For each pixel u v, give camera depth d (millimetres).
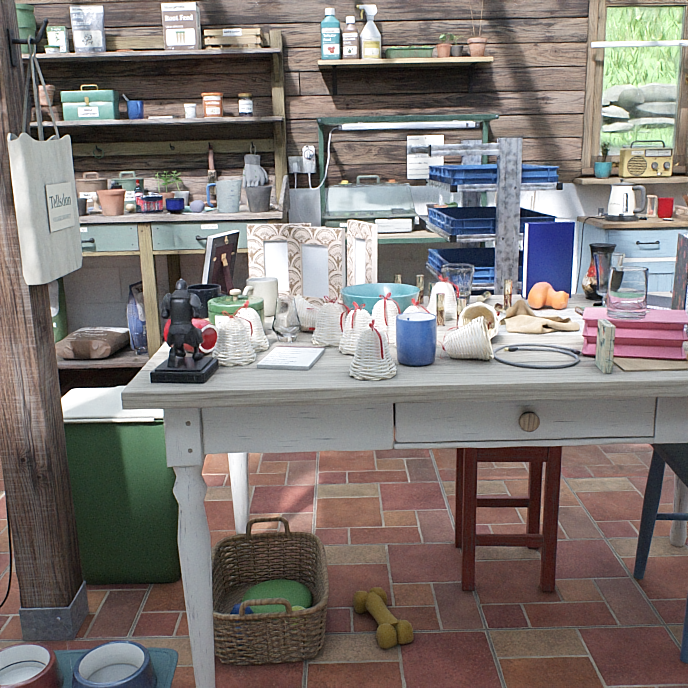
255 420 1486
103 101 3839
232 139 4074
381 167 4116
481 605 2056
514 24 3946
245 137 4072
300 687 1755
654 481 2066
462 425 1487
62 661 1859
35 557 1891
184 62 3976
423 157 4102
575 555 2293
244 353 1563
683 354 1534
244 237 3588
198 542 1539
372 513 2587
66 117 3856
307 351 1622
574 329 1773
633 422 1489
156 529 2137
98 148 4017
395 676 1785
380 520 2537
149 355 3723
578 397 1413
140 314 3930
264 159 4100
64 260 1760
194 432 1475
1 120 1637
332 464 2997
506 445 1503
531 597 2085
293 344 1720
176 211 3568
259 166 4029
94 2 3900
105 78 3991
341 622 1994
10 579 2012
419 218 4053
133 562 2168
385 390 1406
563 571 2209
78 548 2009
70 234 1807
